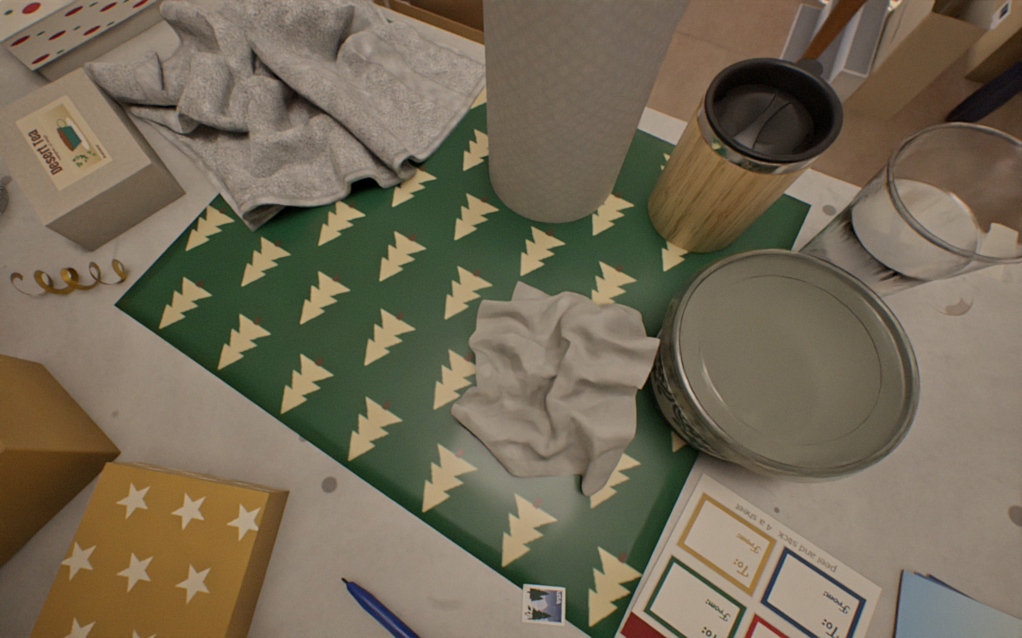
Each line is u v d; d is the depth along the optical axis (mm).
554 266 391
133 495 308
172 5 442
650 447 339
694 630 299
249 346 374
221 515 302
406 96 450
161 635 280
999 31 1296
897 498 324
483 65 463
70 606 287
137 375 369
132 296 393
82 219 381
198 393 363
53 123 400
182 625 282
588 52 238
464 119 446
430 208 413
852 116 1340
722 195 316
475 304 381
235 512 302
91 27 464
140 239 412
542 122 292
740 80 310
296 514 331
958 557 311
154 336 380
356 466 341
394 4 982
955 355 356
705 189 321
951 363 354
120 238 412
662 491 329
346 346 372
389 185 419
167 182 406
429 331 374
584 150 313
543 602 307
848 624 298
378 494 334
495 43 266
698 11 1499
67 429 325
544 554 318
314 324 379
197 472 343
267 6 405
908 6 1245
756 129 291
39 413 318
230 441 350
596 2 213
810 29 1440
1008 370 351
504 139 332
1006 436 335
